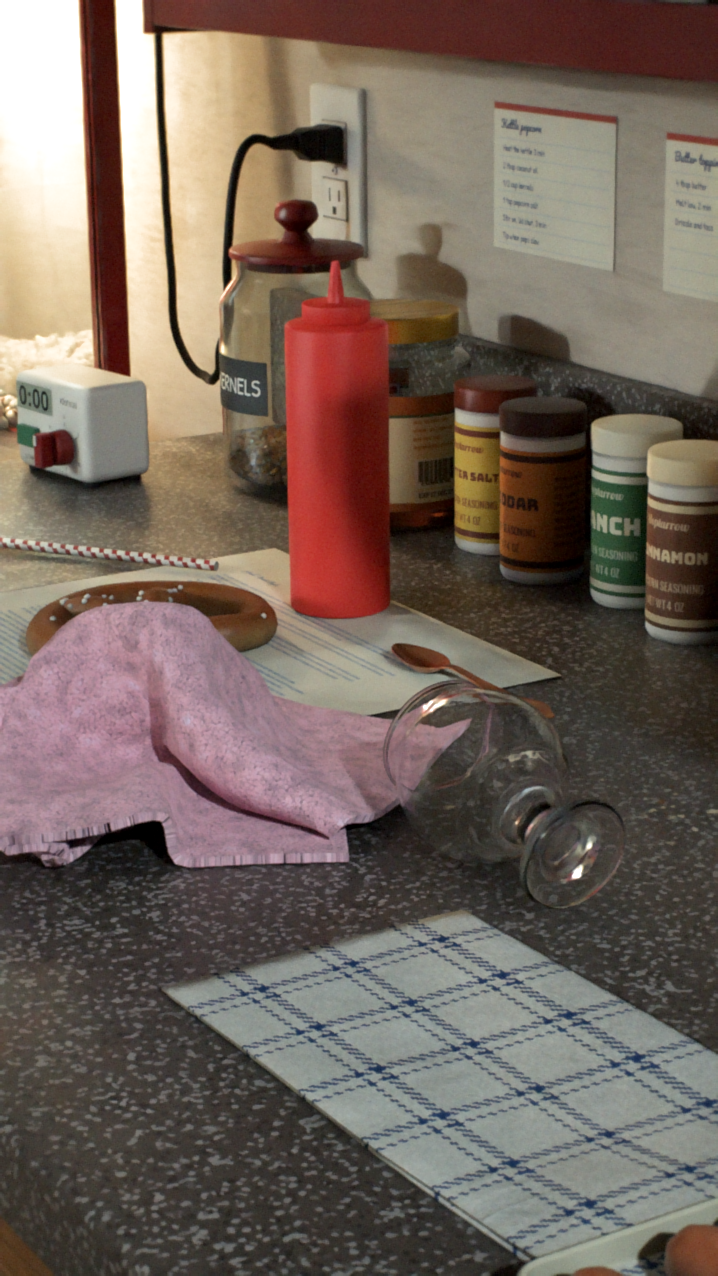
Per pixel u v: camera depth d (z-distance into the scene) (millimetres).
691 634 1325
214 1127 829
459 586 1443
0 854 1060
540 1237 750
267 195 1857
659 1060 866
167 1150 814
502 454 1435
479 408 1479
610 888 1017
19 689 1108
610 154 1492
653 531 1323
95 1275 778
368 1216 773
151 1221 772
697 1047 877
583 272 1535
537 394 1563
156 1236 764
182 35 1931
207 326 1973
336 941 961
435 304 1574
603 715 1222
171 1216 775
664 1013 906
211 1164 805
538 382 1560
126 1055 880
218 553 1518
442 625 1365
